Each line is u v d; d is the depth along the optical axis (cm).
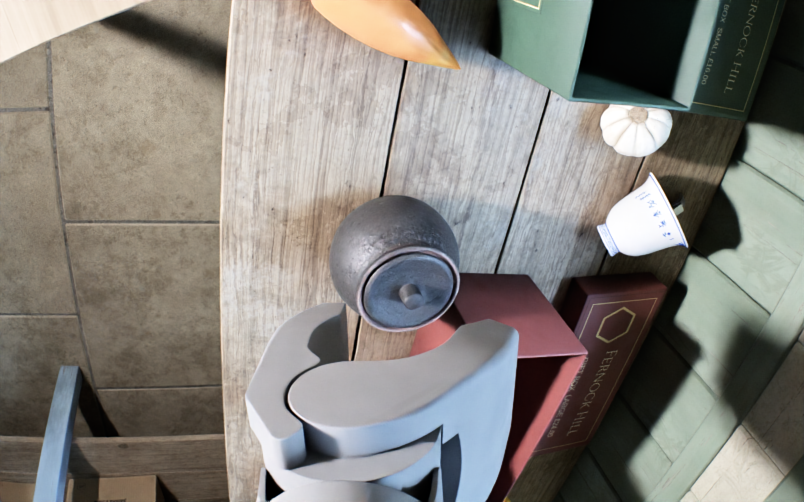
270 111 37.7
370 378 19.8
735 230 53.8
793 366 46.3
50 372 141.2
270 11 34.0
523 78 42.0
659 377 64.3
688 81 33.4
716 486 54.1
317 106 38.6
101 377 147.6
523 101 43.1
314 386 19.2
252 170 39.7
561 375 47.3
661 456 62.9
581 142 46.9
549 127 45.1
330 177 41.9
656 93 35.7
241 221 41.7
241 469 57.6
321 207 43.1
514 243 51.0
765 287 50.0
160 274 136.0
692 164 52.4
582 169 48.6
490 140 44.2
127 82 108.5
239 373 49.9
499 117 43.3
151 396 156.9
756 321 50.9
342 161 41.5
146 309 140.2
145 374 151.7
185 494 150.0
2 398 140.5
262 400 18.3
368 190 43.5
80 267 127.7
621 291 54.7
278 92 37.2
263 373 20.0
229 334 47.1
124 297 136.2
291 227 43.3
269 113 37.8
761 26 41.6
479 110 42.5
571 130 45.9
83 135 111.2
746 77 44.2
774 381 48.4
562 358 47.4
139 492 135.5
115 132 113.4
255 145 38.7
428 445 18.1
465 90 41.2
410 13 33.1
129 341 144.0
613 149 48.4
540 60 33.2
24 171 110.3
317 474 16.7
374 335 52.1
